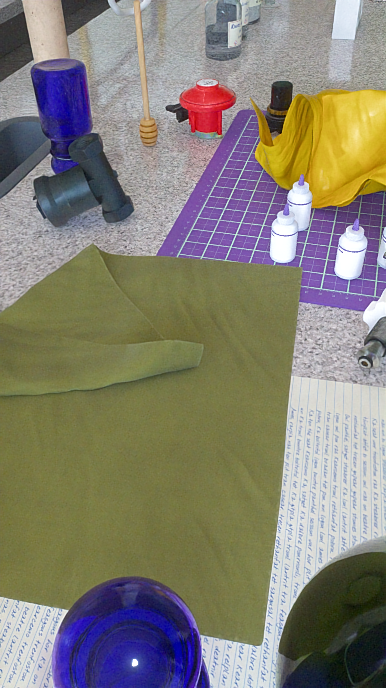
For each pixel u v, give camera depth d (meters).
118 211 0.658
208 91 0.793
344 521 0.387
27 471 0.423
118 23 1.298
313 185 0.694
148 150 0.816
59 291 0.565
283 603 0.349
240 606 0.347
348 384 0.478
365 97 0.639
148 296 0.571
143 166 0.780
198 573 0.363
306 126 0.678
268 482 0.410
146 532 0.385
